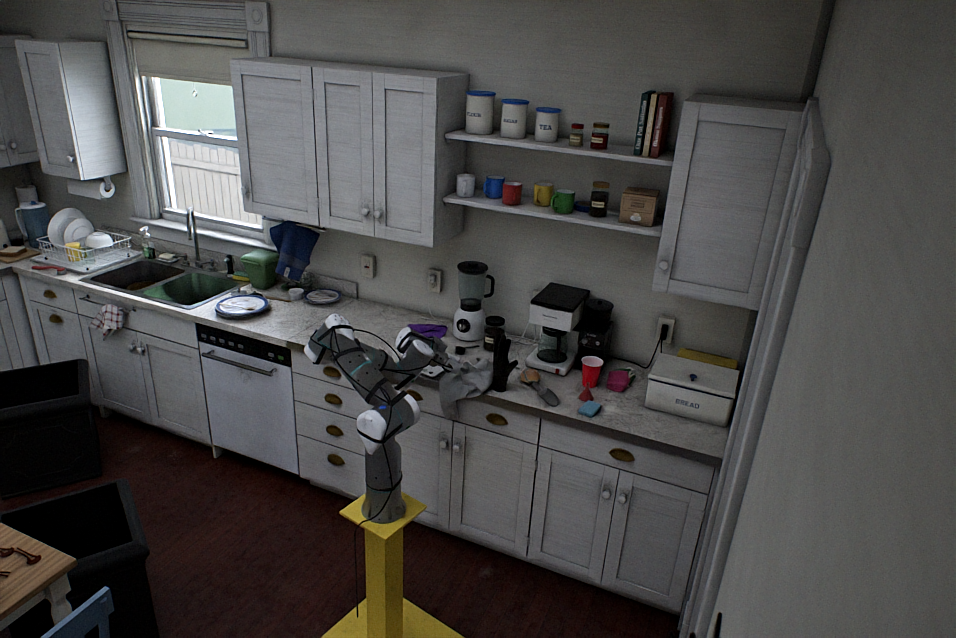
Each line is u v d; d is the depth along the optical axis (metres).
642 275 3.021
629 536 2.840
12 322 4.008
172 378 3.719
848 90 0.974
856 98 0.830
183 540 3.245
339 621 2.844
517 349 3.245
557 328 2.942
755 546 0.809
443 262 3.426
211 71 3.614
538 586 3.091
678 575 2.800
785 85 2.530
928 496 0.240
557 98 2.894
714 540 2.482
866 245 0.501
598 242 3.050
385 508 2.349
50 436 3.436
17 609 2.028
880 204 0.481
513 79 2.943
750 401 2.236
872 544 0.299
